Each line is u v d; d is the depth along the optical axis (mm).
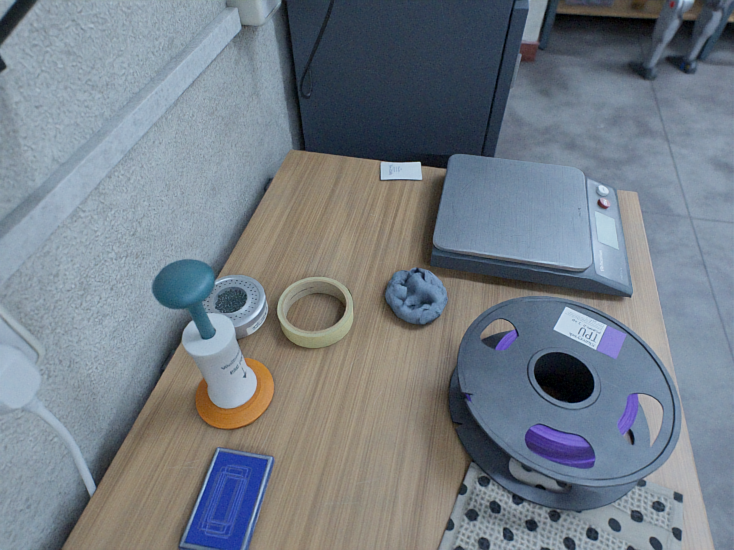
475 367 464
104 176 441
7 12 290
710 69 2679
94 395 501
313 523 440
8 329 334
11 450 412
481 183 681
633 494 450
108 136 438
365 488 458
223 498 444
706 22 2484
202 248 668
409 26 729
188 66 540
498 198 659
